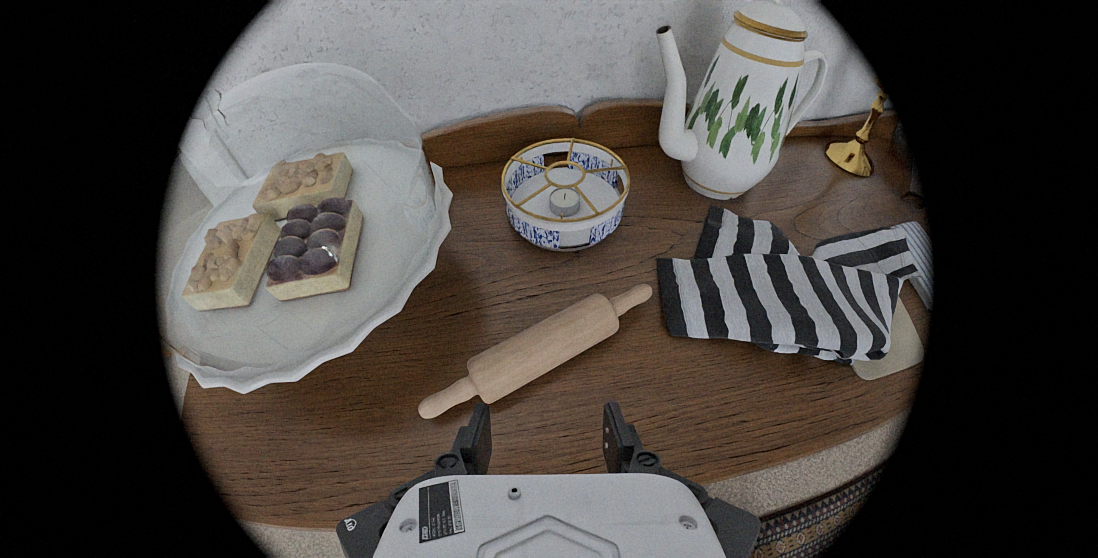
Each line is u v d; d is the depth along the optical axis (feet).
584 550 0.274
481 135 1.513
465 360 1.052
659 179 1.517
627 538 0.282
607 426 0.563
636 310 1.130
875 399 0.899
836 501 2.884
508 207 1.263
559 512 0.314
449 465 0.453
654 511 0.312
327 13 1.089
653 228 1.343
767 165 1.221
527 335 0.946
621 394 0.971
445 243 1.342
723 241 1.212
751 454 0.853
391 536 0.287
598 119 1.525
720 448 0.869
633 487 0.345
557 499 0.330
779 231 1.225
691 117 1.275
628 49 1.373
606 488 0.344
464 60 1.330
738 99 1.074
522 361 0.907
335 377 1.030
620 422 0.529
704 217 1.369
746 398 0.942
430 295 1.199
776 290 1.035
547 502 0.327
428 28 1.210
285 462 0.877
